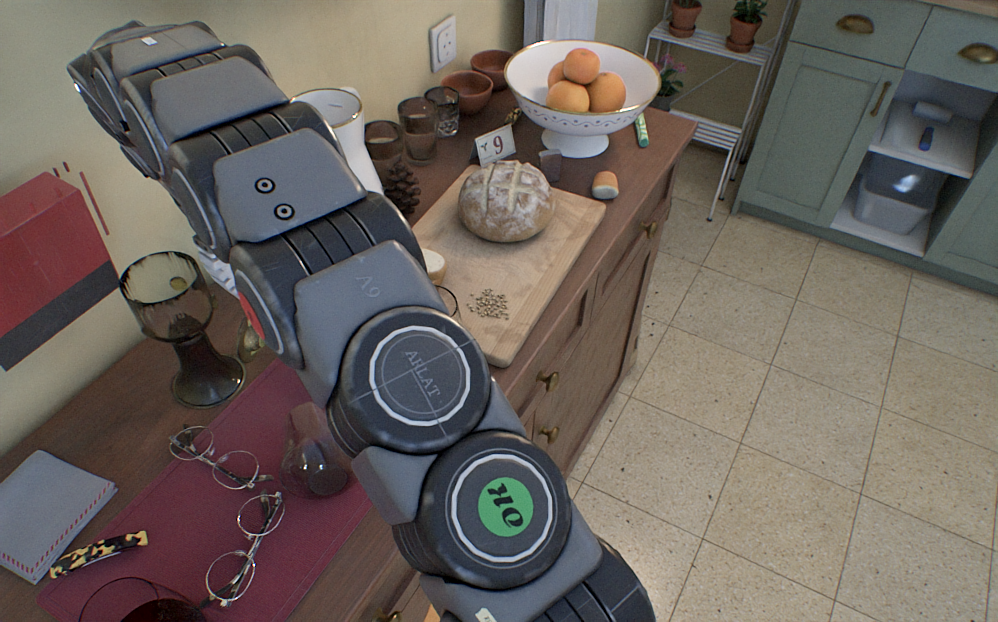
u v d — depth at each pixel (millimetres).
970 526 1719
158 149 286
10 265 652
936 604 1585
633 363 2016
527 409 1050
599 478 1791
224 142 263
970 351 2112
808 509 1743
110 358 895
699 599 1585
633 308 1609
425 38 1242
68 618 668
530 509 243
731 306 2216
